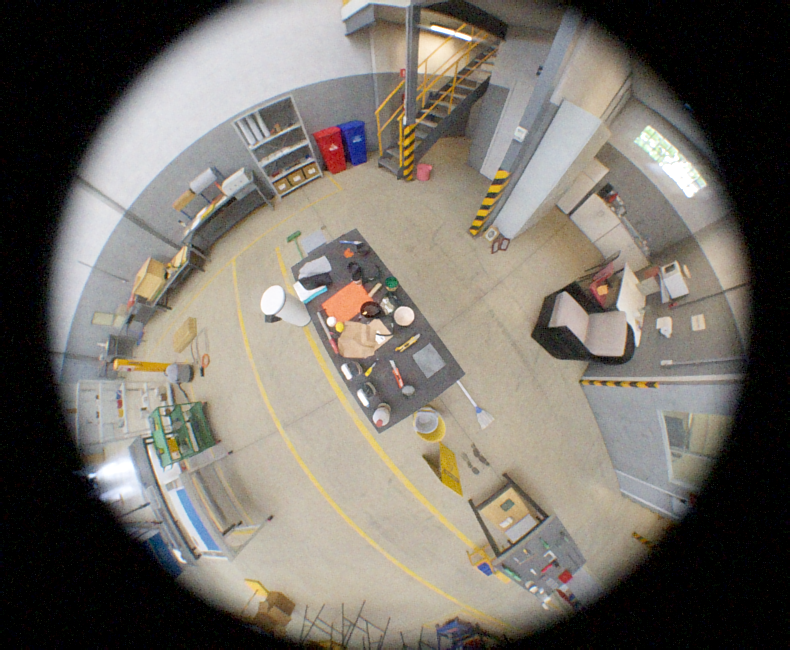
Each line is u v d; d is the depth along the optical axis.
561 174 0.925
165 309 1.926
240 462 1.215
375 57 1.105
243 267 2.137
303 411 1.530
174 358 1.601
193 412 1.239
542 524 0.465
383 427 0.880
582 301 1.369
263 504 1.029
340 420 1.517
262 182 2.313
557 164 0.891
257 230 2.395
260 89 0.887
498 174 1.269
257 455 1.289
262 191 2.470
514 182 1.396
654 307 0.920
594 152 0.763
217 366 1.629
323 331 1.063
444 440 1.446
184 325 1.644
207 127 0.835
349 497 1.202
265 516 0.953
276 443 1.376
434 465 1.352
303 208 2.492
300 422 1.486
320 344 1.770
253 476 1.171
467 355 1.726
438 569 0.738
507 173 1.180
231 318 1.861
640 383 0.679
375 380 0.971
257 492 1.088
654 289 0.936
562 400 1.485
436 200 2.473
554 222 2.468
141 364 0.892
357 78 1.437
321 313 1.101
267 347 1.746
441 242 2.179
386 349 1.029
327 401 1.578
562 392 1.519
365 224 2.293
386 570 0.748
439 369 0.988
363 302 1.119
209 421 1.349
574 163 0.764
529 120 0.650
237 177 1.579
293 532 0.915
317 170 2.619
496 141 2.037
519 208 1.613
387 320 1.085
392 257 2.101
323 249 1.268
